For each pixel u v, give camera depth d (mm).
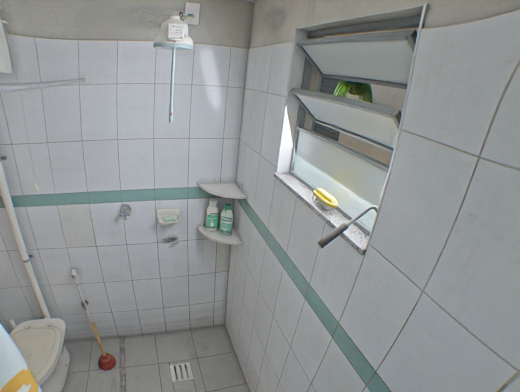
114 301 1858
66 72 1193
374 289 681
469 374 427
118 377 1687
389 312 626
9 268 1488
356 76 868
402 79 680
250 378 1719
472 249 429
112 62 1255
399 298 598
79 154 1388
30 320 1571
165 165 1588
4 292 1539
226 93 1528
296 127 1145
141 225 1692
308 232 991
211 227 1781
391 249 626
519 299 360
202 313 2177
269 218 1313
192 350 2024
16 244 1446
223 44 1409
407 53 579
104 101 1325
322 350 911
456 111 443
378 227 668
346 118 865
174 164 1604
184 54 1362
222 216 1716
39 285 1608
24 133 1233
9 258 1463
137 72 1322
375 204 768
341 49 795
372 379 667
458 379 444
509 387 377
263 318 1441
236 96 1553
